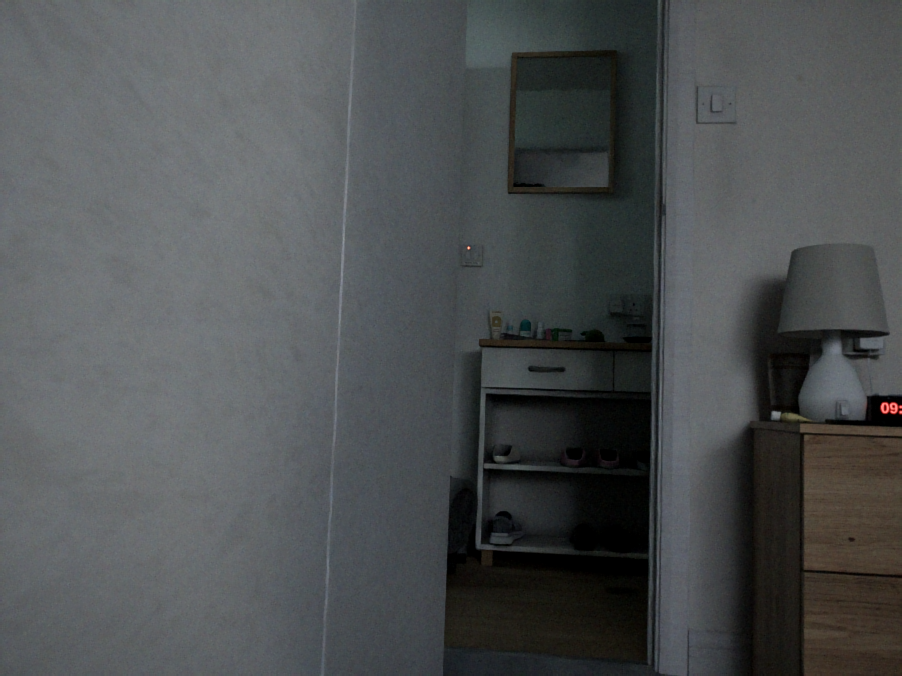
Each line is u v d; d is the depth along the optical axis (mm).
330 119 450
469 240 3281
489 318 3242
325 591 467
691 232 1820
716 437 1788
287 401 392
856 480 1373
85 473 228
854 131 1806
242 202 332
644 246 3184
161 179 266
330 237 456
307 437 424
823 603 1363
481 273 3263
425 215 752
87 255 226
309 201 417
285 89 379
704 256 1826
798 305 1552
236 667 338
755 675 1682
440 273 848
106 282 236
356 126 504
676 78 1856
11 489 198
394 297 627
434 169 795
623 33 3270
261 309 356
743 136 1837
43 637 211
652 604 1812
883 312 1524
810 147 1815
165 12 266
